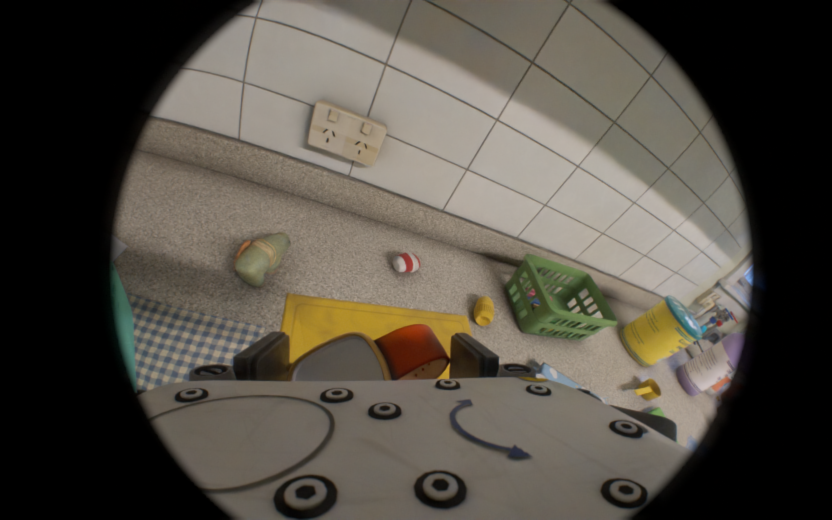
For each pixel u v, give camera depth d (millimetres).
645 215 630
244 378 81
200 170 453
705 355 672
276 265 384
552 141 490
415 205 560
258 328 332
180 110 389
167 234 349
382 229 572
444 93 424
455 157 503
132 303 270
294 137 453
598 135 484
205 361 279
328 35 351
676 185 569
